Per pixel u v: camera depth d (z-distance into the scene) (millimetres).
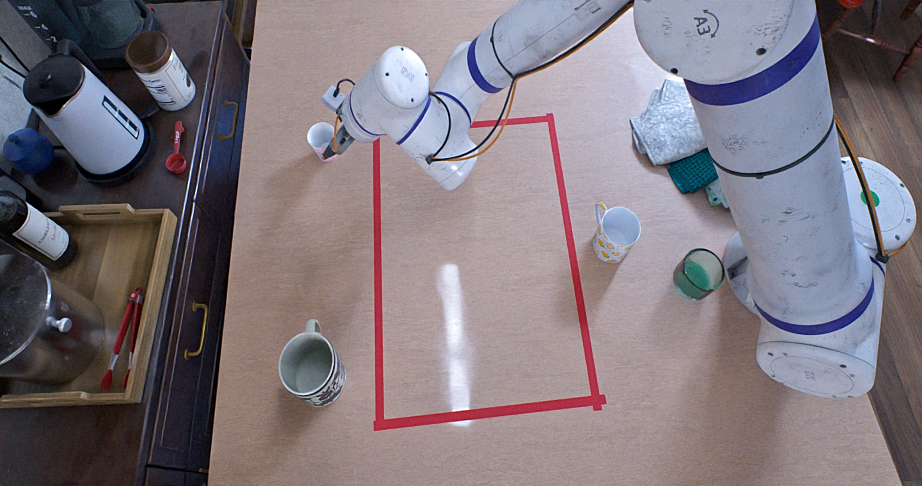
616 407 974
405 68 853
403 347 1018
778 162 555
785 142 537
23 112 1218
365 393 984
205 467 1184
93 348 981
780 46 472
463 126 955
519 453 942
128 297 1043
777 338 790
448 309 1049
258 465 934
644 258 1093
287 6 1377
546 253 1097
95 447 939
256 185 1162
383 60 834
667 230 1119
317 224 1124
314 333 912
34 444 941
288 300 1056
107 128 1065
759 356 836
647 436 954
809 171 564
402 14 1366
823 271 665
